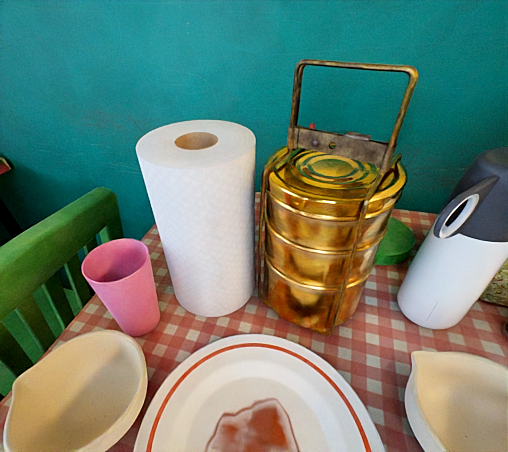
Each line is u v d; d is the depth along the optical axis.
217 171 0.278
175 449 0.297
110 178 0.800
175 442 0.301
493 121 0.488
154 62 0.575
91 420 0.320
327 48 0.483
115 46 0.578
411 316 0.393
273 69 0.523
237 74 0.545
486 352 0.373
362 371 0.357
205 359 0.356
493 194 0.275
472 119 0.491
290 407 0.327
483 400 0.317
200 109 0.606
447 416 0.313
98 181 0.820
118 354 0.354
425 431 0.265
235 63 0.535
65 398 0.332
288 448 0.299
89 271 0.351
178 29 0.528
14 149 0.835
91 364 0.353
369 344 0.382
